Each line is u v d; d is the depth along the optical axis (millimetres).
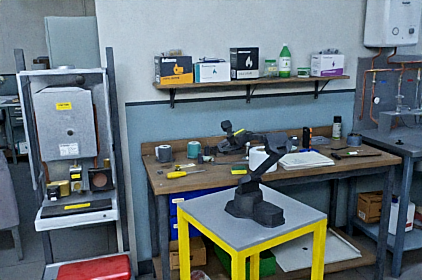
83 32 2911
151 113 2338
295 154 2235
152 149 2375
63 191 1986
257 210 1503
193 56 2327
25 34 5279
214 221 1513
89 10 5436
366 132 2748
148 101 2315
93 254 2862
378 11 2454
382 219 2317
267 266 2271
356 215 2957
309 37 2517
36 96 1746
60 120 1801
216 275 2300
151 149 2373
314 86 2617
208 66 2216
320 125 2708
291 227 1449
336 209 2857
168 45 2268
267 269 2276
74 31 2891
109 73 2034
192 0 2244
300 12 2456
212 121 2465
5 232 3240
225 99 2454
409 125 2927
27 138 1732
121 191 2213
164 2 2202
